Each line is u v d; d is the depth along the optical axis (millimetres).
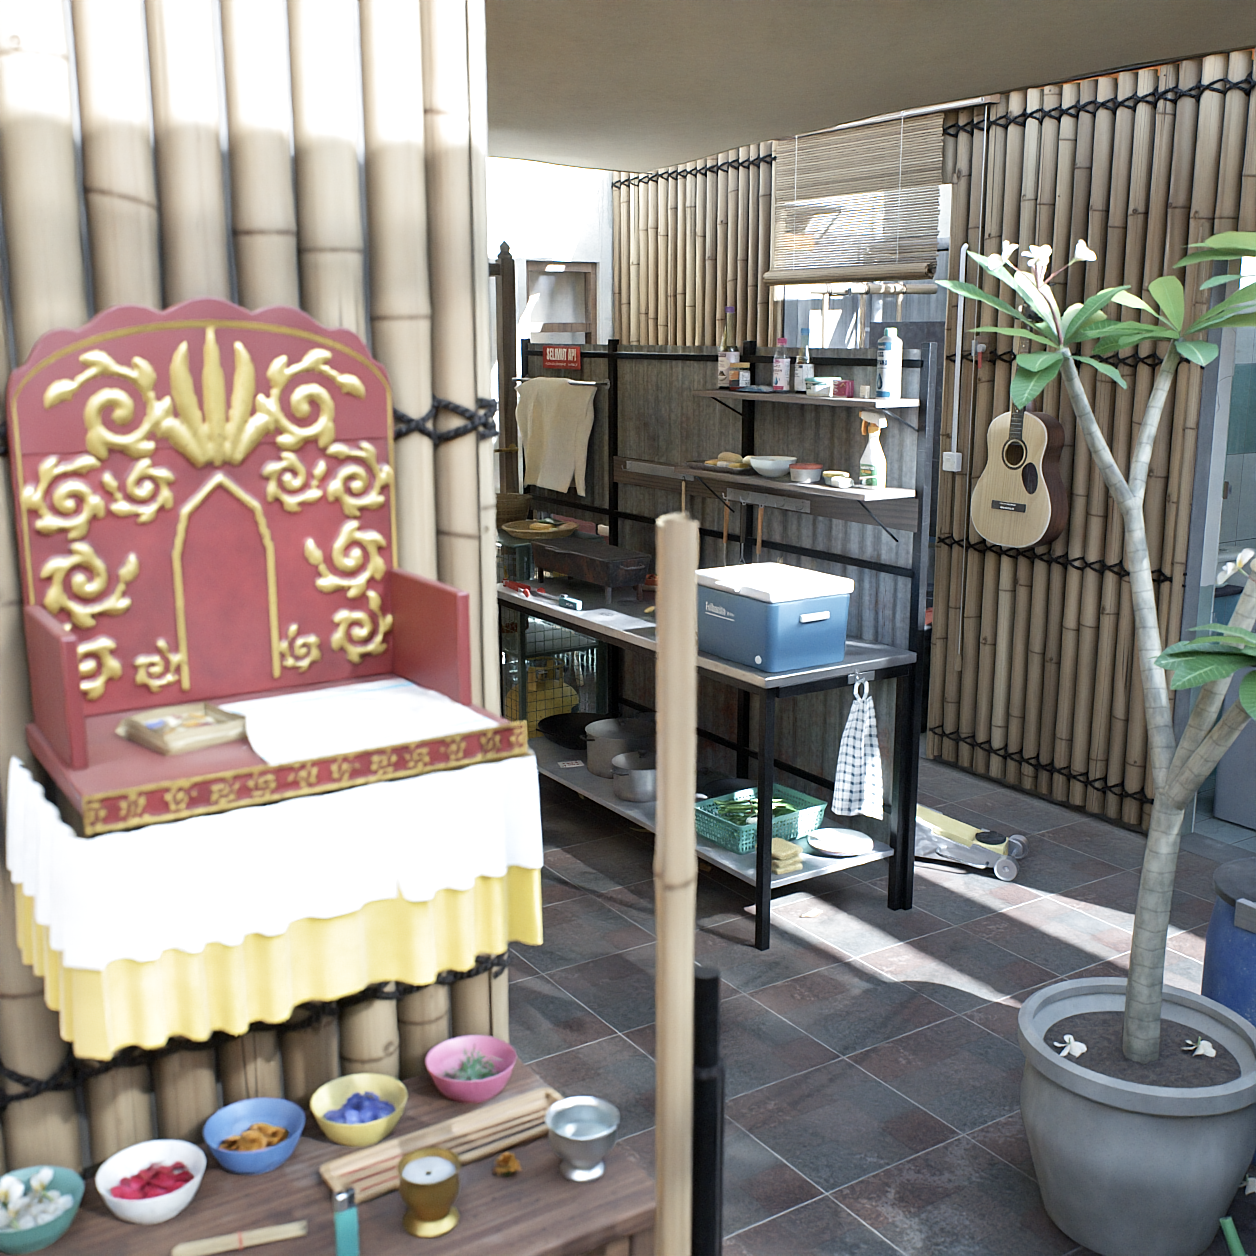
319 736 1427
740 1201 2863
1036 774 5293
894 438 4121
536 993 3759
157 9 1450
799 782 4687
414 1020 1827
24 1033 1548
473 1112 1712
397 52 1581
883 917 4239
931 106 5241
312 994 1373
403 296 1636
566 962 3943
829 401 4055
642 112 4457
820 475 4280
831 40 3443
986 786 5446
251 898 1323
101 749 1391
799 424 4483
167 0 1445
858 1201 2862
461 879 1424
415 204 1626
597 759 4924
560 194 7092
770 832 3946
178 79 1462
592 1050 3462
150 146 1481
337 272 1589
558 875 4569
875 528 4238
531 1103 1749
